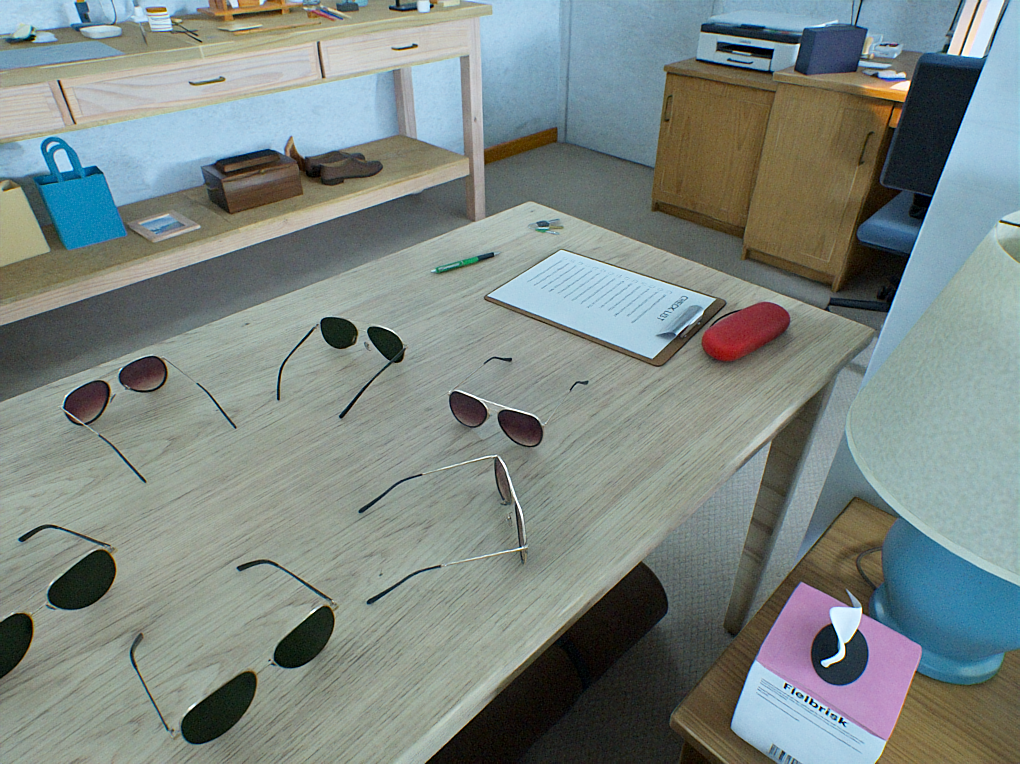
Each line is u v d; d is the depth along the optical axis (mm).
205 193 2689
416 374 918
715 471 763
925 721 686
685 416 842
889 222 2098
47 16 2243
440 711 544
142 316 2508
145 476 763
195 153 2741
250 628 606
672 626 1448
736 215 2940
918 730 679
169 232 2359
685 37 3318
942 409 540
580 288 1101
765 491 1194
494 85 3671
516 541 683
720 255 2888
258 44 2128
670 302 1062
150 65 1948
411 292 1103
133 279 2236
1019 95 656
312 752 519
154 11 2182
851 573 831
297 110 2961
